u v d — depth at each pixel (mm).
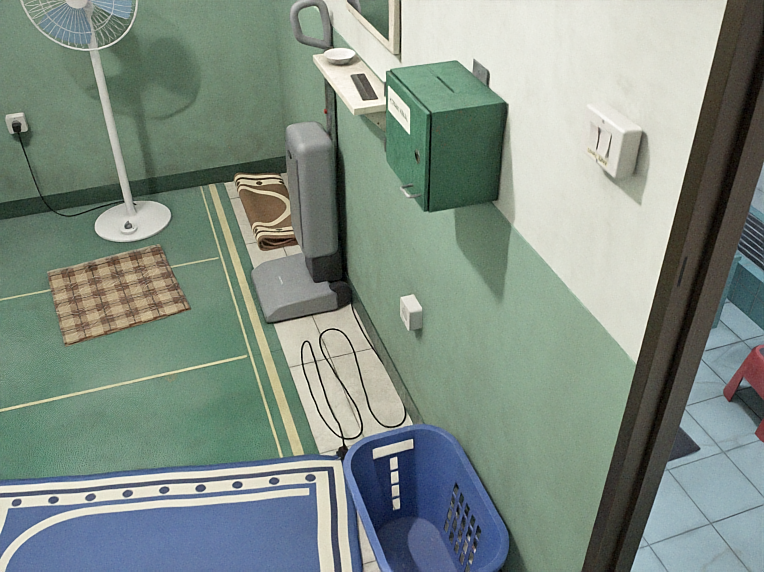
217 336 2690
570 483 1389
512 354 1527
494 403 1676
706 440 2291
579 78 1100
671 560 1961
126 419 2370
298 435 2314
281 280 2832
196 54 3223
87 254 3113
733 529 2034
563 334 1301
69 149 3274
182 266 3038
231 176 3596
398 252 2154
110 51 3099
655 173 976
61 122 3197
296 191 2573
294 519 2065
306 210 2586
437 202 1405
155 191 3512
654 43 924
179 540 2012
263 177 3557
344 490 2144
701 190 896
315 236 2653
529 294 1397
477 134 1348
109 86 3178
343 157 2549
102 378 2520
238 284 2938
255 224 3197
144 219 3268
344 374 2541
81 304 2834
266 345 2649
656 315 1026
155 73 3211
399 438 1939
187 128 3397
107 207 3416
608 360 1175
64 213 3378
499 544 1679
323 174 2523
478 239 1576
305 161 2476
